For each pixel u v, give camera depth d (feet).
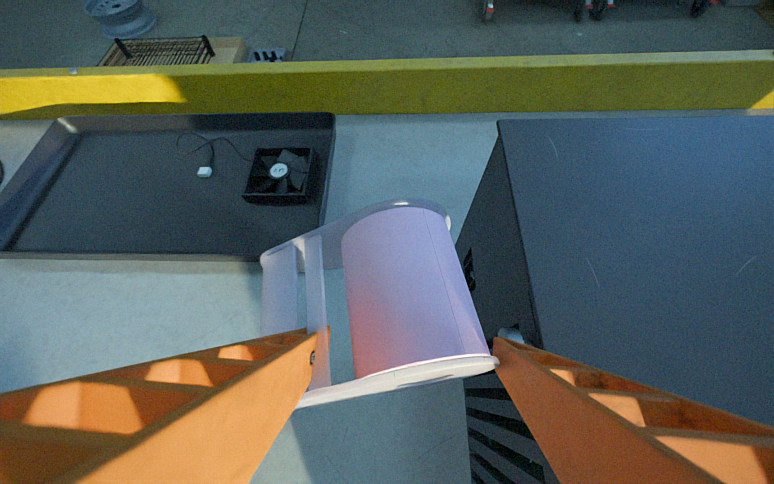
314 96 1.244
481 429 0.641
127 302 0.978
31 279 1.032
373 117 1.315
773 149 0.458
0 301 1.001
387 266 0.311
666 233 0.403
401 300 0.289
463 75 1.140
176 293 0.985
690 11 6.422
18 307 0.988
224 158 1.228
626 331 0.349
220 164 1.214
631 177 0.447
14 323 0.964
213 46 6.625
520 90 1.189
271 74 1.162
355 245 0.346
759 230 0.399
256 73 1.161
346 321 0.918
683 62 1.073
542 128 0.499
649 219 0.414
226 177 1.182
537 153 0.475
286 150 1.180
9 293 1.012
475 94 1.212
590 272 0.383
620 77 1.128
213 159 1.228
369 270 0.319
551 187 0.445
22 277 1.038
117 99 1.288
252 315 0.940
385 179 1.158
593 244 0.401
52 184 1.207
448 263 0.325
